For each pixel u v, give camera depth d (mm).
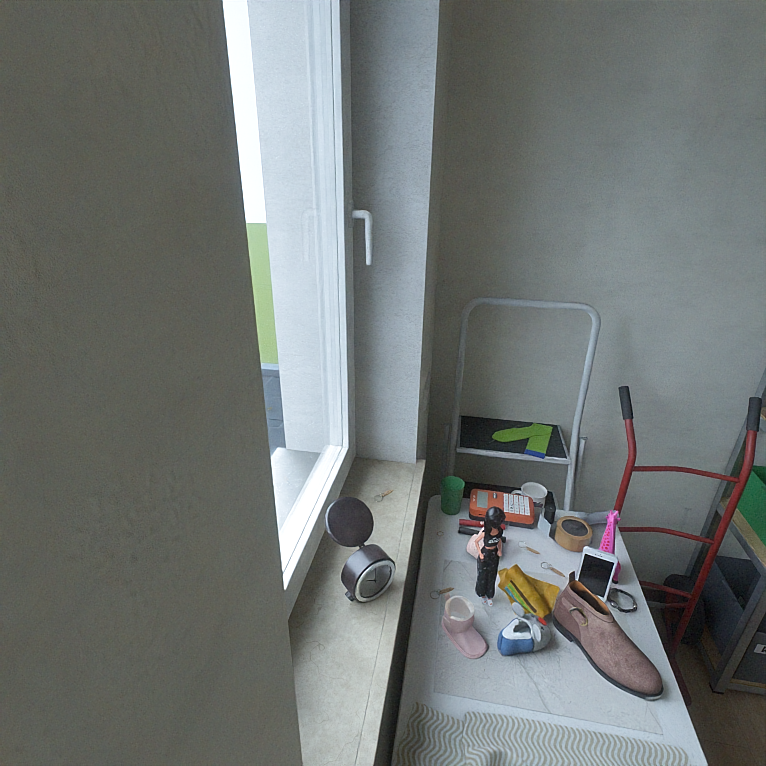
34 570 126
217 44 189
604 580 1207
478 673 1064
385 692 844
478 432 1807
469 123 1496
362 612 991
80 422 137
